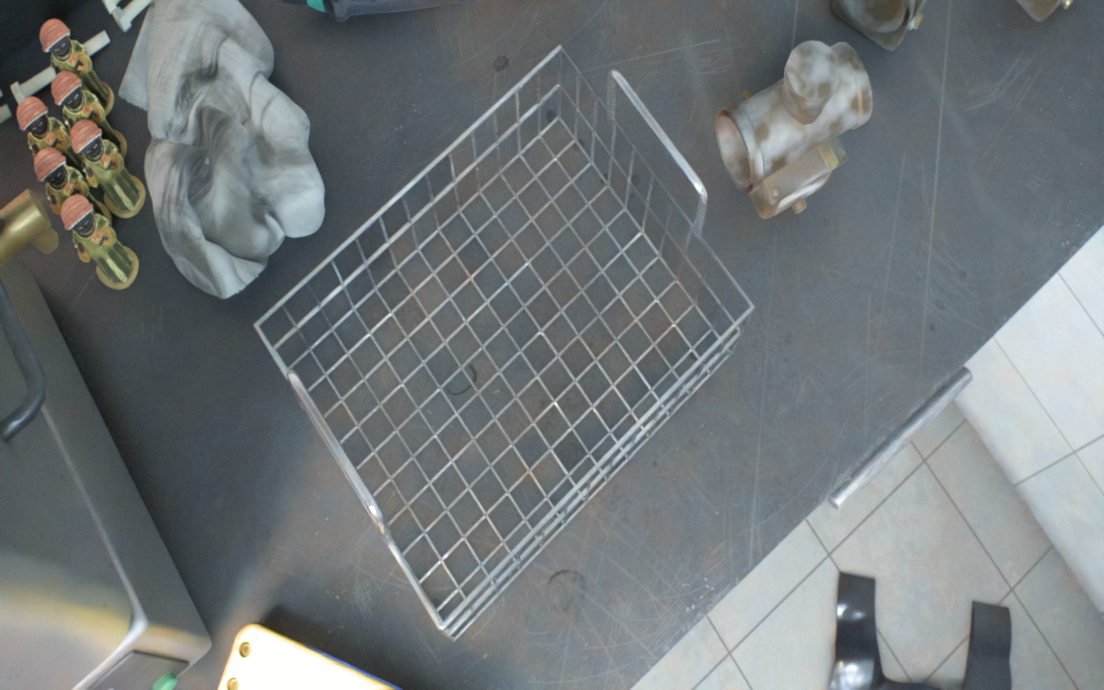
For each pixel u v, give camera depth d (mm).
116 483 657
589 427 728
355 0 784
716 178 774
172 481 720
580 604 698
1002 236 761
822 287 752
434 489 714
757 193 747
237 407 732
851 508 1573
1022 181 772
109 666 564
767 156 690
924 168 775
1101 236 1146
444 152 685
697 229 660
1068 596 1539
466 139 782
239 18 781
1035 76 793
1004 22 805
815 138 699
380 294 749
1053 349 1326
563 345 742
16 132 785
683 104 789
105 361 741
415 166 777
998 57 797
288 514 714
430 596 699
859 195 770
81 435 638
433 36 804
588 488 667
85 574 511
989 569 1550
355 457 723
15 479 487
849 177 773
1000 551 1556
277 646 655
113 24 807
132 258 754
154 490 718
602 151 780
